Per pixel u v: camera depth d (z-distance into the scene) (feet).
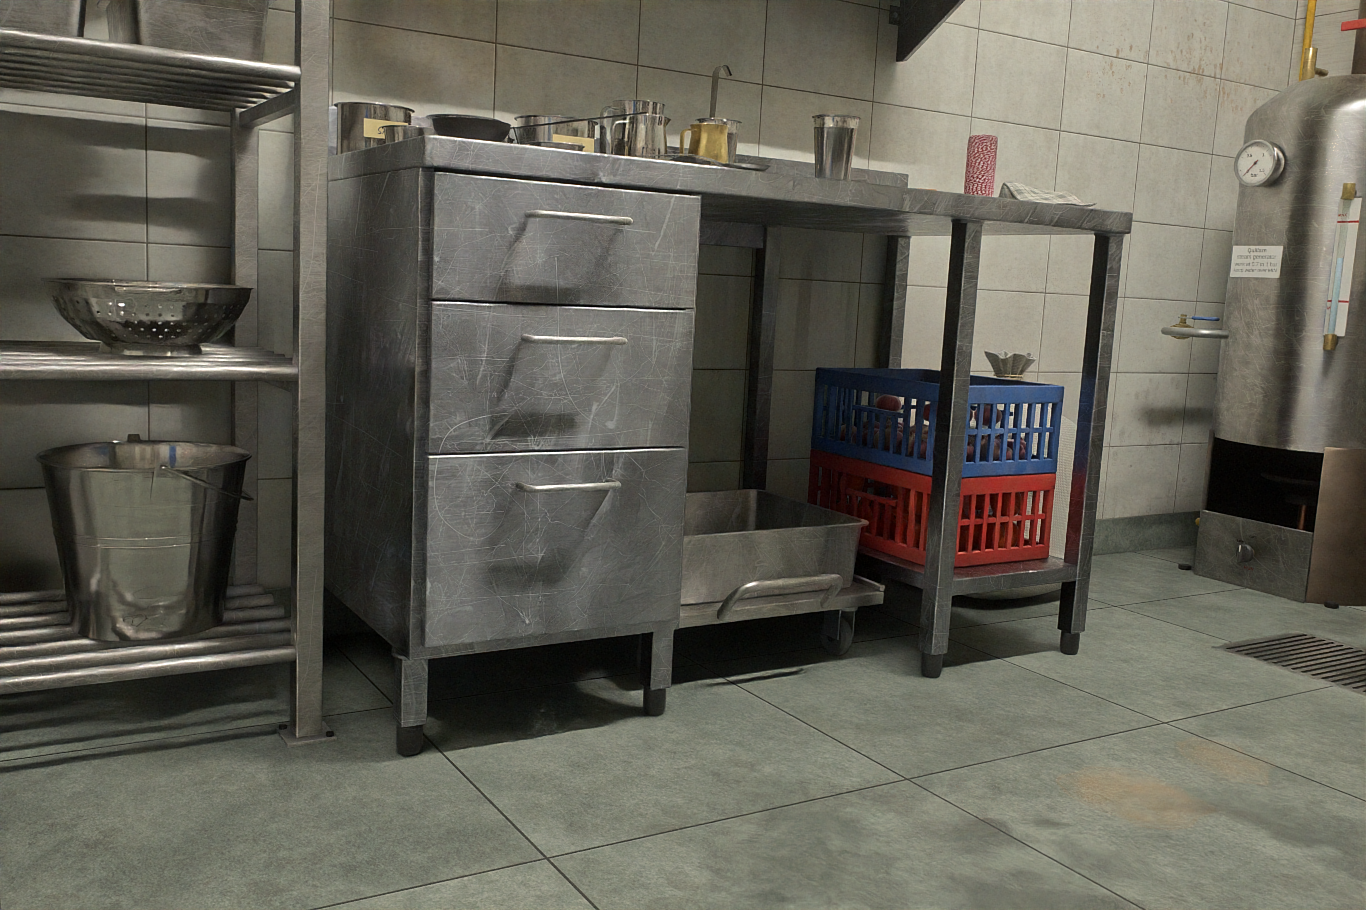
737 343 8.610
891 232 8.651
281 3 6.733
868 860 4.835
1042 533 7.831
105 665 5.499
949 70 9.243
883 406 8.344
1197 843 5.141
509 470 5.497
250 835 4.782
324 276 5.487
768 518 8.236
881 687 6.965
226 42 5.345
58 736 5.662
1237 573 9.998
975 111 9.435
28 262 6.285
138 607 5.614
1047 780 5.735
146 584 5.596
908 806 5.365
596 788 5.387
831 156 6.370
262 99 6.149
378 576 5.807
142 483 5.461
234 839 4.742
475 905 4.339
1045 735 6.329
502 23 7.396
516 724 6.105
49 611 6.202
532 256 5.405
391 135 6.062
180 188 6.605
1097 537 10.888
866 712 6.538
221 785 5.223
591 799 5.271
